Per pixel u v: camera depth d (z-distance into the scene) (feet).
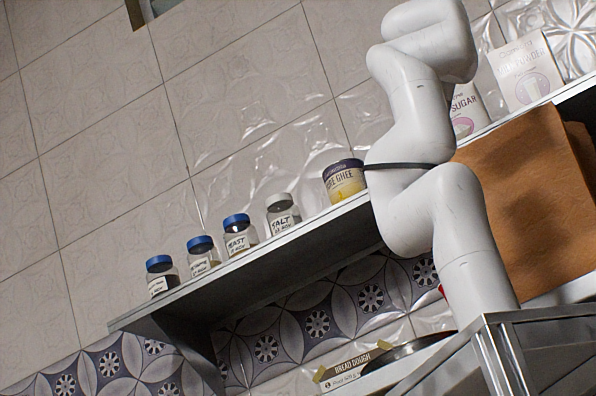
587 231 7.256
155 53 11.720
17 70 12.531
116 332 11.144
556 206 7.367
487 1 10.165
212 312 10.370
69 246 11.648
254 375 10.356
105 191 11.602
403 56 6.655
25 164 12.167
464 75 7.825
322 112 10.668
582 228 7.270
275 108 10.911
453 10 6.939
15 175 12.195
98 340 11.219
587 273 6.774
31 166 12.123
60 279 11.603
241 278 9.920
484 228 6.162
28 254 11.866
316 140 10.627
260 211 10.724
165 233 11.152
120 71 11.874
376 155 6.588
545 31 9.852
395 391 5.824
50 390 11.341
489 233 6.174
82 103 12.006
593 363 6.092
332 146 10.536
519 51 9.167
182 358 10.739
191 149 11.242
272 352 10.327
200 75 11.399
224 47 11.345
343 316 10.093
